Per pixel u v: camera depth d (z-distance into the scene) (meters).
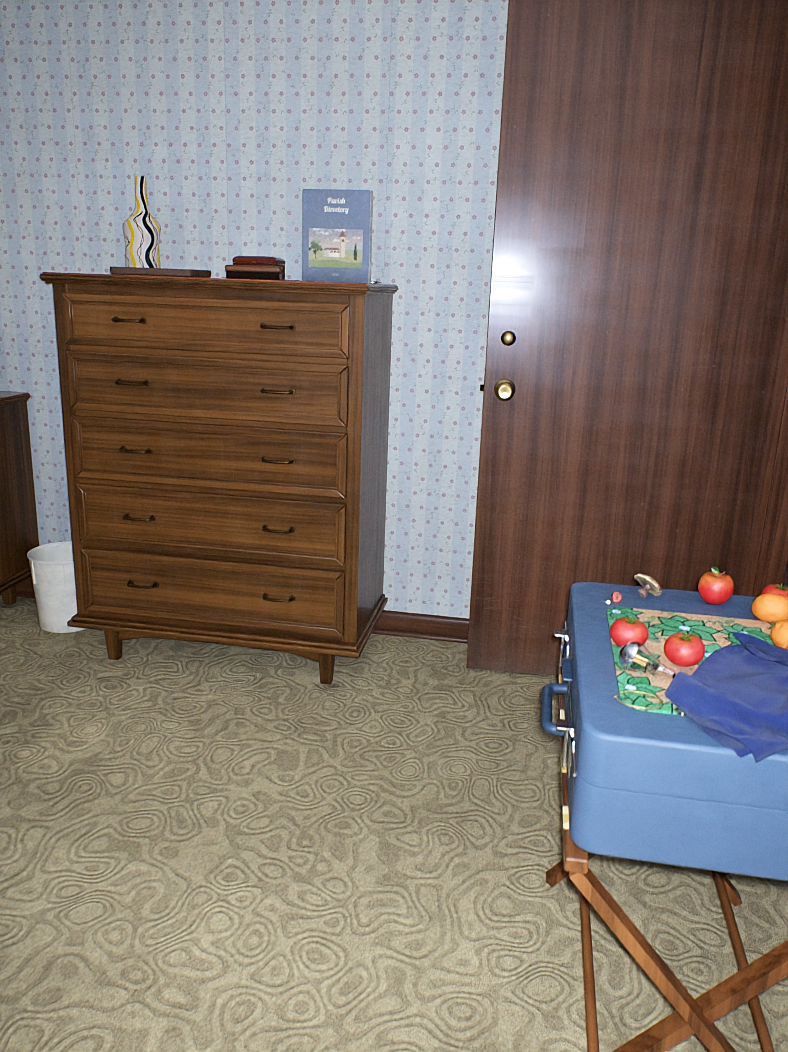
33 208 2.845
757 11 2.153
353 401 2.352
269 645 2.564
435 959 1.576
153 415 2.469
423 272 2.678
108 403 2.465
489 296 2.663
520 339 2.446
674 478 2.501
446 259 2.656
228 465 2.455
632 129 2.262
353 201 2.320
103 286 2.390
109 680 2.606
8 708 2.419
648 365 2.423
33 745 2.236
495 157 2.551
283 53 2.577
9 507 2.963
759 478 2.471
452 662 2.815
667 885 1.795
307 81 2.586
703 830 1.082
